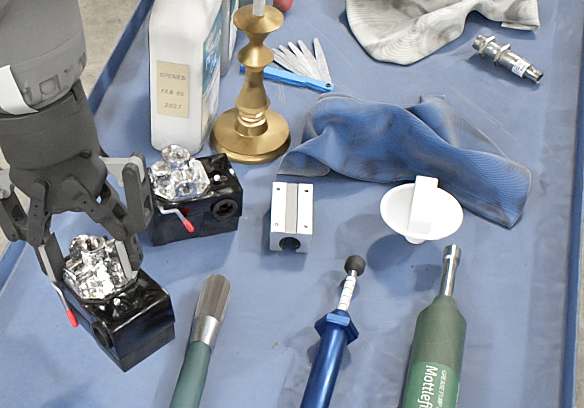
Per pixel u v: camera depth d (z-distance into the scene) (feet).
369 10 4.364
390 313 3.315
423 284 3.388
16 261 3.564
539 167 3.722
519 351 3.186
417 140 3.644
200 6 3.518
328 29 4.362
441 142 3.600
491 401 3.070
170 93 3.699
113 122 4.043
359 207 3.643
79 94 2.664
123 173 2.679
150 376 3.206
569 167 3.712
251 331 3.300
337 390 3.128
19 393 3.194
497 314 3.286
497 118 3.913
